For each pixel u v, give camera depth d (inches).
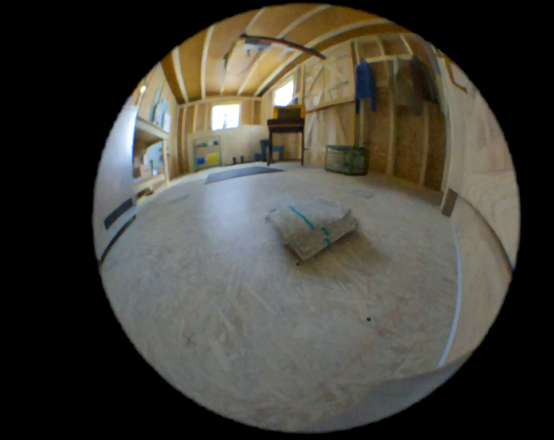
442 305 4.07
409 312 4.69
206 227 12.12
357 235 11.92
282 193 22.96
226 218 14.16
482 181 2.35
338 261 8.98
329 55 40.28
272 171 48.89
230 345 3.40
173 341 1.97
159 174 37.44
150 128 17.24
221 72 51.60
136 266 4.39
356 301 6.07
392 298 5.84
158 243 8.26
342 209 11.71
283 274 7.84
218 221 13.44
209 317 4.37
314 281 7.44
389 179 50.77
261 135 121.63
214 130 89.74
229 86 84.18
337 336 4.37
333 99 58.13
